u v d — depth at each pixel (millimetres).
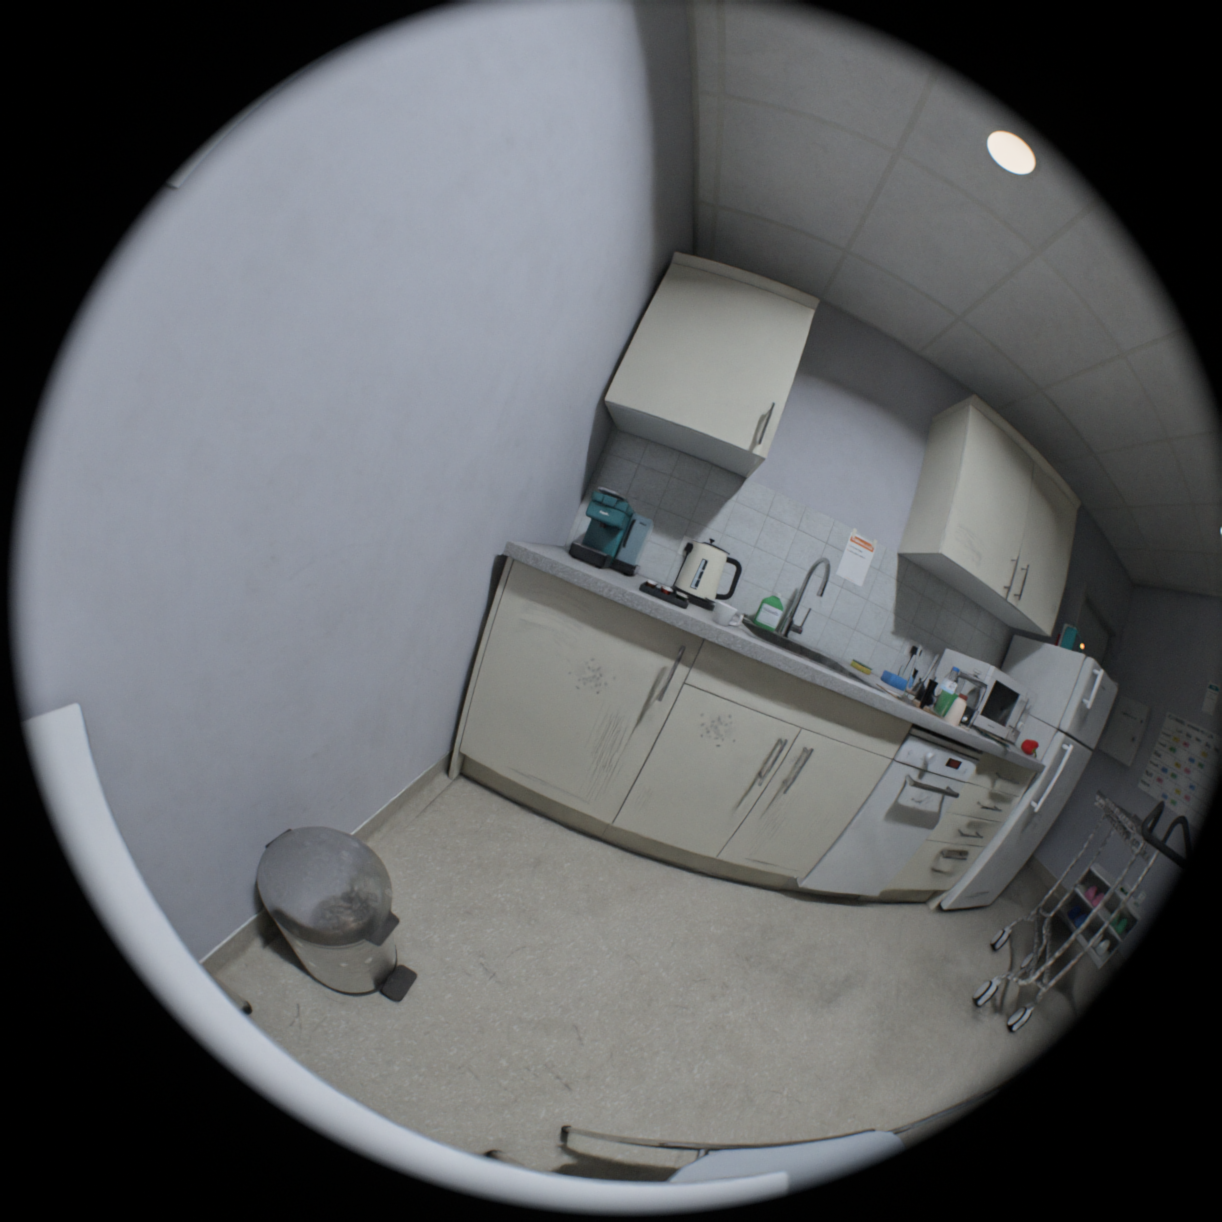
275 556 333
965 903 874
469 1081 212
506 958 579
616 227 674
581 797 1067
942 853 908
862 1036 373
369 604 561
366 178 150
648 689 999
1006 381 960
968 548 1051
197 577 219
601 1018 478
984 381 1080
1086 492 1009
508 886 811
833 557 1443
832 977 647
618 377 1170
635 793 1041
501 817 1072
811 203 745
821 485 1423
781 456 1434
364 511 473
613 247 728
